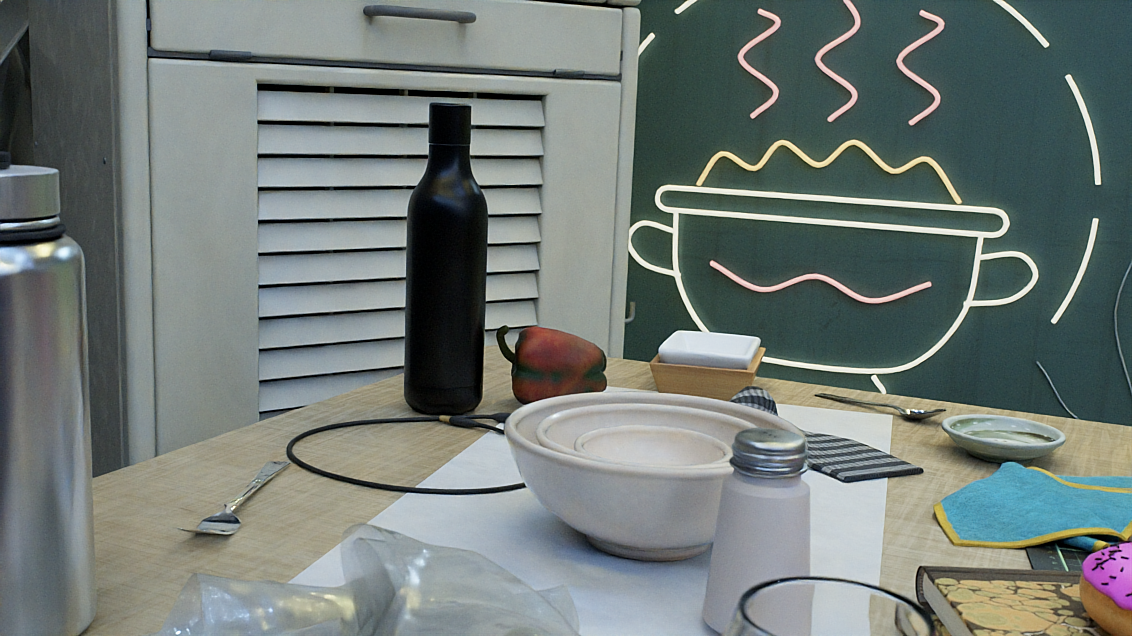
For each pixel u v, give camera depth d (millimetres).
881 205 1872
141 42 1153
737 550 641
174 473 896
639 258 2040
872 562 776
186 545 758
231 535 778
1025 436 1050
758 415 834
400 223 1355
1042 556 793
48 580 602
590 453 763
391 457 956
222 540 769
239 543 765
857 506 884
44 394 585
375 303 1348
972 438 994
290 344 1298
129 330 1198
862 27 1842
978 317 1838
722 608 649
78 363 605
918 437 1078
